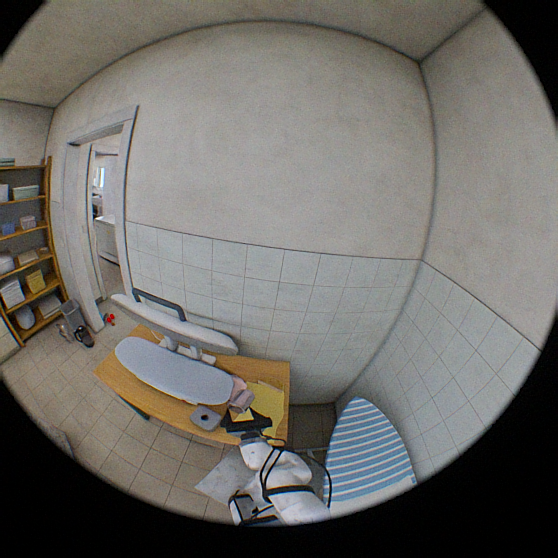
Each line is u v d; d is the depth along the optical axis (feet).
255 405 1.730
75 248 3.528
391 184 2.225
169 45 2.113
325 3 1.192
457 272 1.367
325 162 2.291
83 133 2.523
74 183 3.321
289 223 2.463
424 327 1.674
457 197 1.538
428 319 1.661
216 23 1.920
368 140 2.167
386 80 1.918
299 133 2.263
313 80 2.096
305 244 2.486
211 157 2.423
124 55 2.134
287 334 2.739
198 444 1.456
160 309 2.951
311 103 2.170
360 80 1.997
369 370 2.588
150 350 2.032
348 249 2.438
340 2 1.069
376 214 2.319
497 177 0.694
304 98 2.166
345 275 2.478
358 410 1.275
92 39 0.980
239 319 2.768
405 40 1.284
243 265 2.595
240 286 2.657
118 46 1.694
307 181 2.355
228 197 2.487
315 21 1.724
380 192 2.265
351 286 2.496
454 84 1.014
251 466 0.335
